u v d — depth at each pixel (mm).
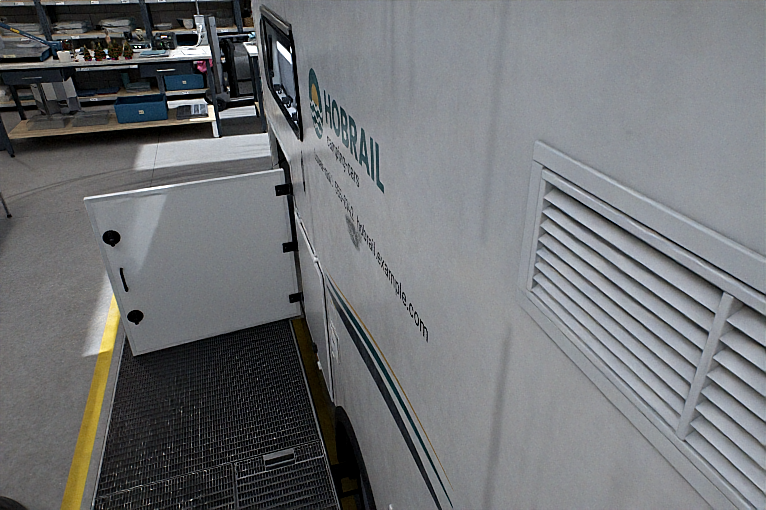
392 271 1152
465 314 796
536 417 637
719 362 364
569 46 469
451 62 702
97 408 2536
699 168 362
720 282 351
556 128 506
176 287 2758
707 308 378
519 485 715
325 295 2201
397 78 917
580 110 469
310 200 2203
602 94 439
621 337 458
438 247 859
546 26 496
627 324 448
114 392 2626
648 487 466
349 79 1240
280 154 3650
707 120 350
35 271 3652
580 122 471
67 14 7545
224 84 7331
